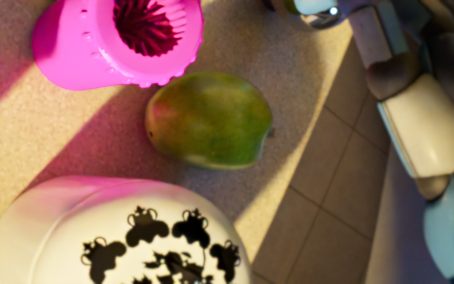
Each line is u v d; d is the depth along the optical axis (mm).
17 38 366
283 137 429
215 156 363
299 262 1502
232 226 299
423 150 220
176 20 311
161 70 297
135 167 385
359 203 1593
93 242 267
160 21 326
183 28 305
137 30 337
